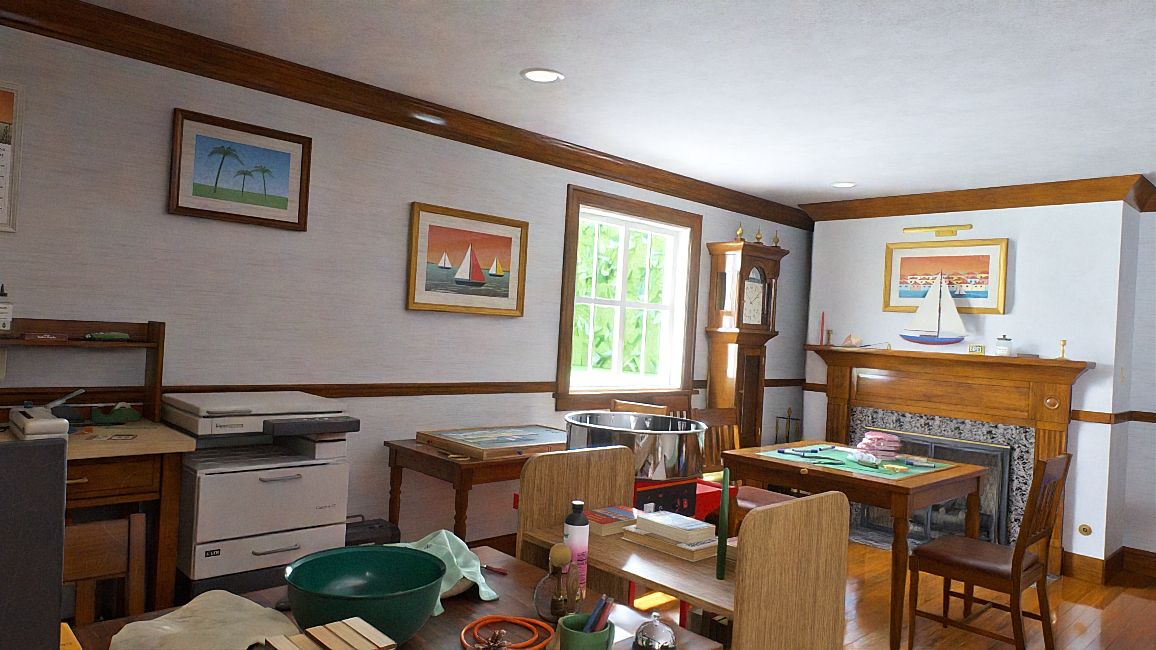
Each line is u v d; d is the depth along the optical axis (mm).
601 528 1981
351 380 3571
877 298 5515
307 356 3418
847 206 5649
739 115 3629
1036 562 3351
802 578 1640
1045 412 4654
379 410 3678
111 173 2861
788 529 1592
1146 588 4419
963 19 2434
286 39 2957
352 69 3274
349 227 3536
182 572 2658
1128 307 4670
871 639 3422
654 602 3734
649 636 1357
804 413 5900
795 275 6310
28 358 2703
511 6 2531
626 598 2274
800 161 4492
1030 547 4678
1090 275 4561
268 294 3286
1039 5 2306
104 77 2834
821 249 5857
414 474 3828
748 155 4417
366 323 3614
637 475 2472
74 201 2782
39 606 814
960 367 4993
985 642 3462
